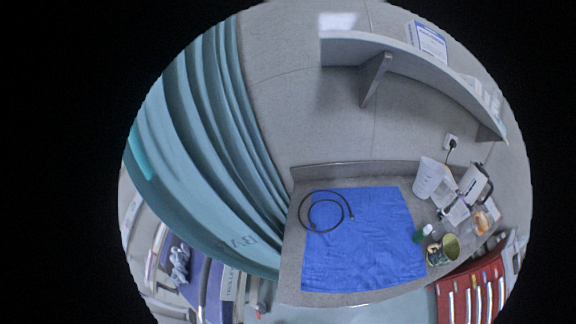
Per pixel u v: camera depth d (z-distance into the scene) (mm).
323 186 502
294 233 372
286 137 384
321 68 201
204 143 115
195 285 233
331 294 242
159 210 61
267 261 364
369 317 641
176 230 96
